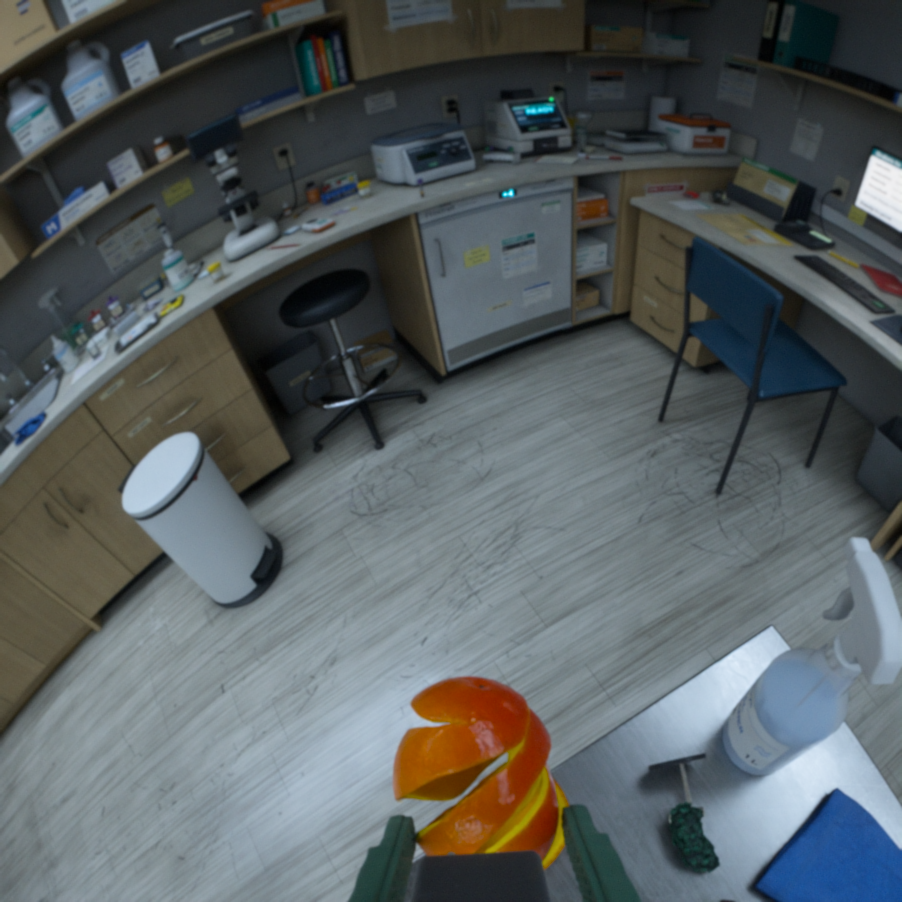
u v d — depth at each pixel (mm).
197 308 947
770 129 1137
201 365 1141
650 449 1852
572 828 229
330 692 1560
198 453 1146
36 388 924
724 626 1645
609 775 592
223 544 1402
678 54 937
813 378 1379
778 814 582
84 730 1498
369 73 651
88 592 1447
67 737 1486
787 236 1313
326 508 1764
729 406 1947
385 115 970
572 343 2054
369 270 1656
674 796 586
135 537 1464
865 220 1225
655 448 1855
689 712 614
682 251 1489
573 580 1678
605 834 222
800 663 432
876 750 1541
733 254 1401
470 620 1633
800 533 1762
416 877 125
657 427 1890
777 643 641
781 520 1775
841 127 924
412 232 1197
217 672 1574
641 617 1646
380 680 1574
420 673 1582
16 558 1058
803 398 1996
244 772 1480
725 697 620
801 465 1863
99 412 978
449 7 499
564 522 1743
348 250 1501
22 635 1278
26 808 1387
